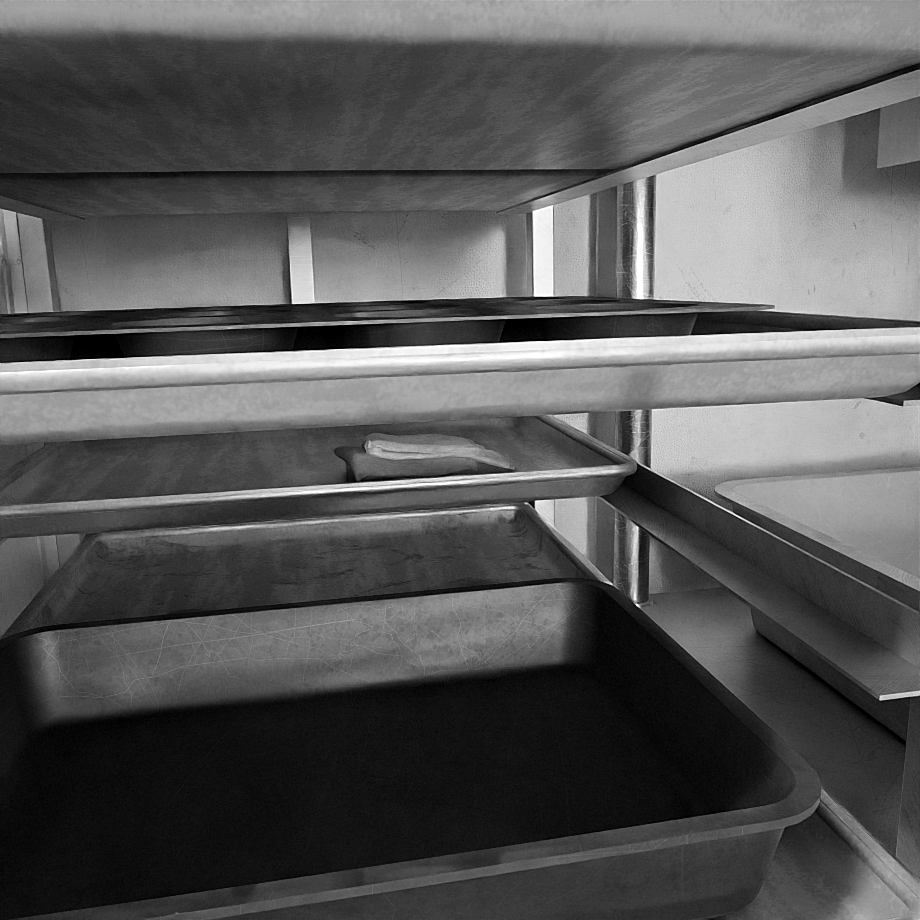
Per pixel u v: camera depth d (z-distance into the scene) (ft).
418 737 1.696
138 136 1.282
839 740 2.289
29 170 1.610
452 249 3.187
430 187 2.122
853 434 3.637
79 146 1.356
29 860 1.354
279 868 1.324
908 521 3.170
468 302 1.546
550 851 1.053
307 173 1.836
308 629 1.873
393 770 1.584
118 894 1.274
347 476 2.339
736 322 1.501
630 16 0.825
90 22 0.753
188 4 0.755
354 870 1.028
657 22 0.833
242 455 2.661
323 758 1.629
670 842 1.075
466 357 0.873
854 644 1.226
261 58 0.857
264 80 0.951
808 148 3.356
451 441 2.317
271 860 1.343
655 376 0.942
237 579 2.656
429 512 3.093
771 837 1.156
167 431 0.879
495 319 1.077
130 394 0.845
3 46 0.784
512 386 0.917
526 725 1.731
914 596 2.091
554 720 1.748
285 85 0.978
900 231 3.495
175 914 0.962
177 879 1.304
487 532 3.080
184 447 2.817
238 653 1.846
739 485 3.022
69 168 1.601
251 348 1.009
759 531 1.542
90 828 1.432
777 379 0.973
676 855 1.126
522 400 0.928
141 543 2.925
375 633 1.901
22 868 1.335
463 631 1.939
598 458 2.258
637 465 2.100
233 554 2.903
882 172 3.431
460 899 1.078
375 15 0.787
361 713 1.796
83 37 0.767
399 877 1.014
